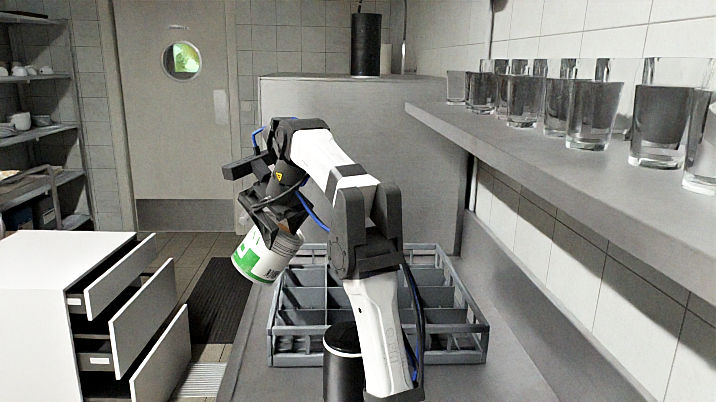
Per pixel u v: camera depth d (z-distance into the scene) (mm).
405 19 2539
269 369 1040
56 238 2194
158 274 2156
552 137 759
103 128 3938
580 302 954
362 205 618
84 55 3772
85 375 2164
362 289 626
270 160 948
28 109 3861
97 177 4048
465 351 1071
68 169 4015
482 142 714
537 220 1148
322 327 1027
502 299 1276
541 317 1047
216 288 3235
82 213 4128
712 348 629
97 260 1967
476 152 742
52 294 1721
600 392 822
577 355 897
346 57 3894
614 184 462
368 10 3803
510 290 1222
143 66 3859
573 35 986
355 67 1541
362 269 622
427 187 1604
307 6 3768
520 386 1004
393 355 630
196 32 3811
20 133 3321
